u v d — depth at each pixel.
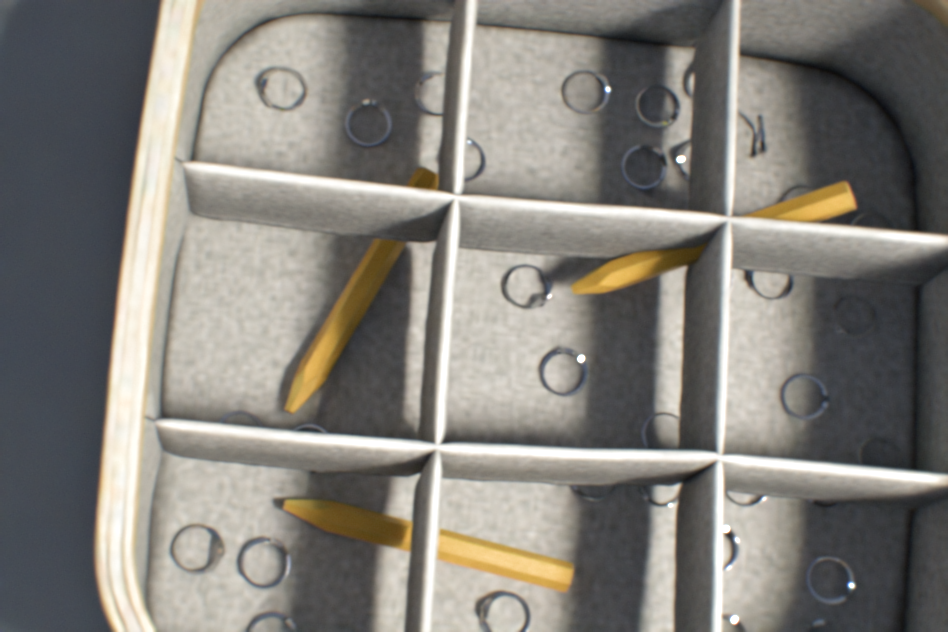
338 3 0.735
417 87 0.741
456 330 0.719
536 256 0.731
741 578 0.706
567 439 0.713
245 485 0.694
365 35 0.747
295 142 0.731
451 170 0.657
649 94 0.754
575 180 0.741
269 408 0.702
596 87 0.753
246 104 0.733
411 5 0.734
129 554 0.576
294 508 0.685
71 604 0.679
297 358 0.708
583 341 0.724
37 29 0.735
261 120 0.732
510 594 0.692
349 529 0.684
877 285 0.744
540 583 0.690
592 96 0.752
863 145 0.760
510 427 0.711
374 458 0.637
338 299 0.711
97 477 0.692
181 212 0.669
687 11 0.717
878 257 0.683
